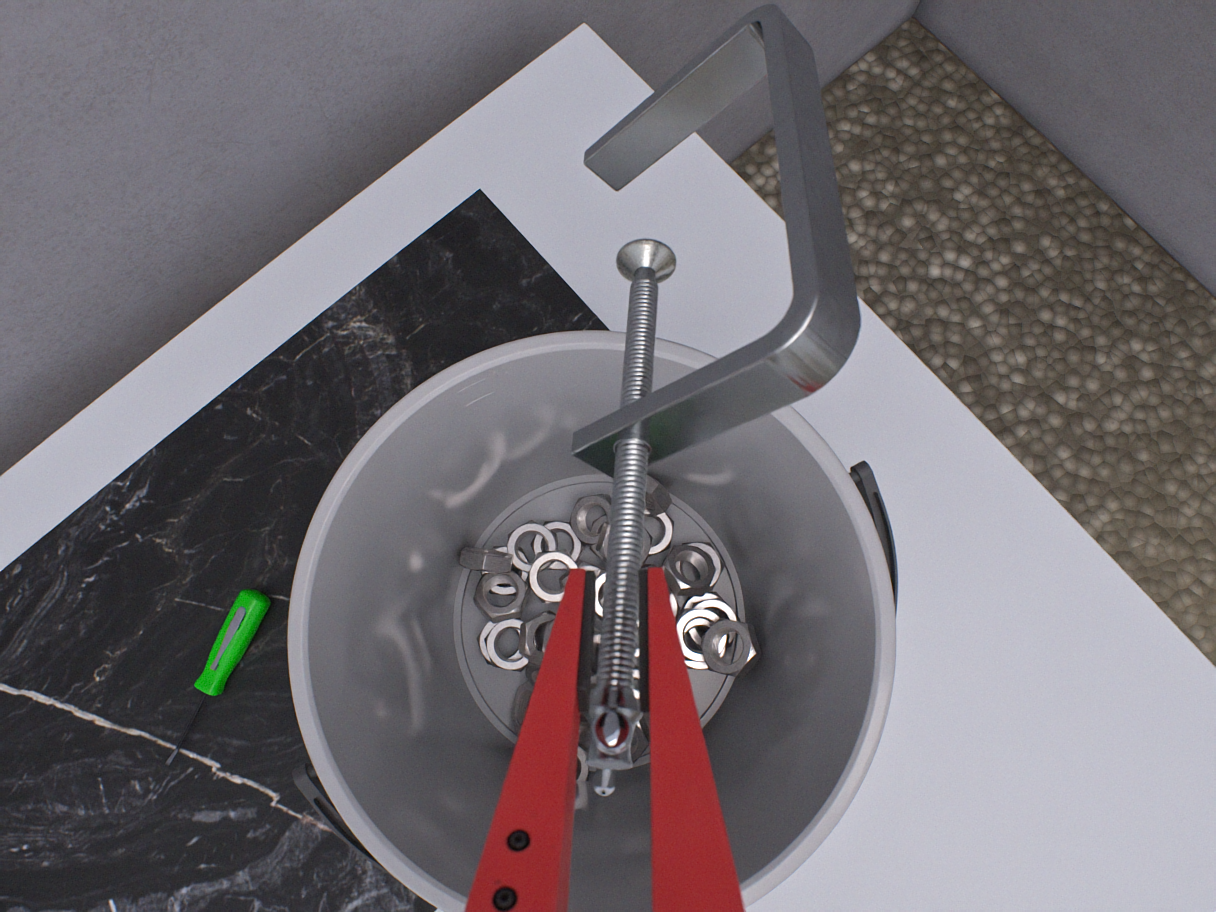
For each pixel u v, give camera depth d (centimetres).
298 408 64.5
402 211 67.7
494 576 58.8
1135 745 58.5
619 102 69.3
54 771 59.5
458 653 59.7
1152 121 129.0
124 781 59.3
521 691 58.4
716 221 67.0
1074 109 139.4
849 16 132.0
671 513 61.9
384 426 38.9
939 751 58.7
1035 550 61.4
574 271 66.4
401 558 48.2
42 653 61.2
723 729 54.3
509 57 79.0
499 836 12.2
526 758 13.4
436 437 43.1
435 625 55.9
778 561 50.1
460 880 36.2
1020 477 62.5
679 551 58.3
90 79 50.6
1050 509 62.0
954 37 149.6
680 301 65.7
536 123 69.1
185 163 61.4
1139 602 60.5
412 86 72.6
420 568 51.8
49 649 61.2
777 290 65.8
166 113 56.7
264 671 60.6
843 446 63.2
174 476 63.6
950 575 61.2
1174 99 123.4
